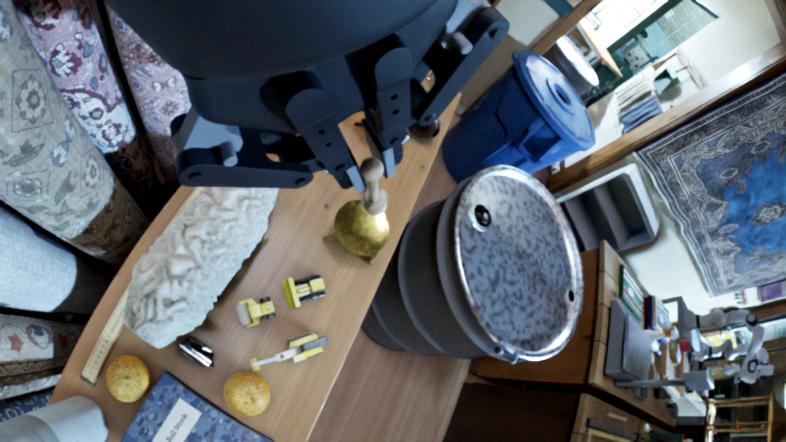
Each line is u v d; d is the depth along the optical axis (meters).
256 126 0.084
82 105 0.258
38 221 0.230
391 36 0.070
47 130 0.172
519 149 1.437
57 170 0.203
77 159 0.233
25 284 0.229
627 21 2.534
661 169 1.720
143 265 0.300
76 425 0.224
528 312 0.810
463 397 1.503
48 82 0.160
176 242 0.324
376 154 0.156
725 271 2.000
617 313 1.019
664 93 1.735
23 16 0.121
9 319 0.223
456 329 0.816
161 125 0.391
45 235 0.292
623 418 0.943
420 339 1.040
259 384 0.407
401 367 1.462
